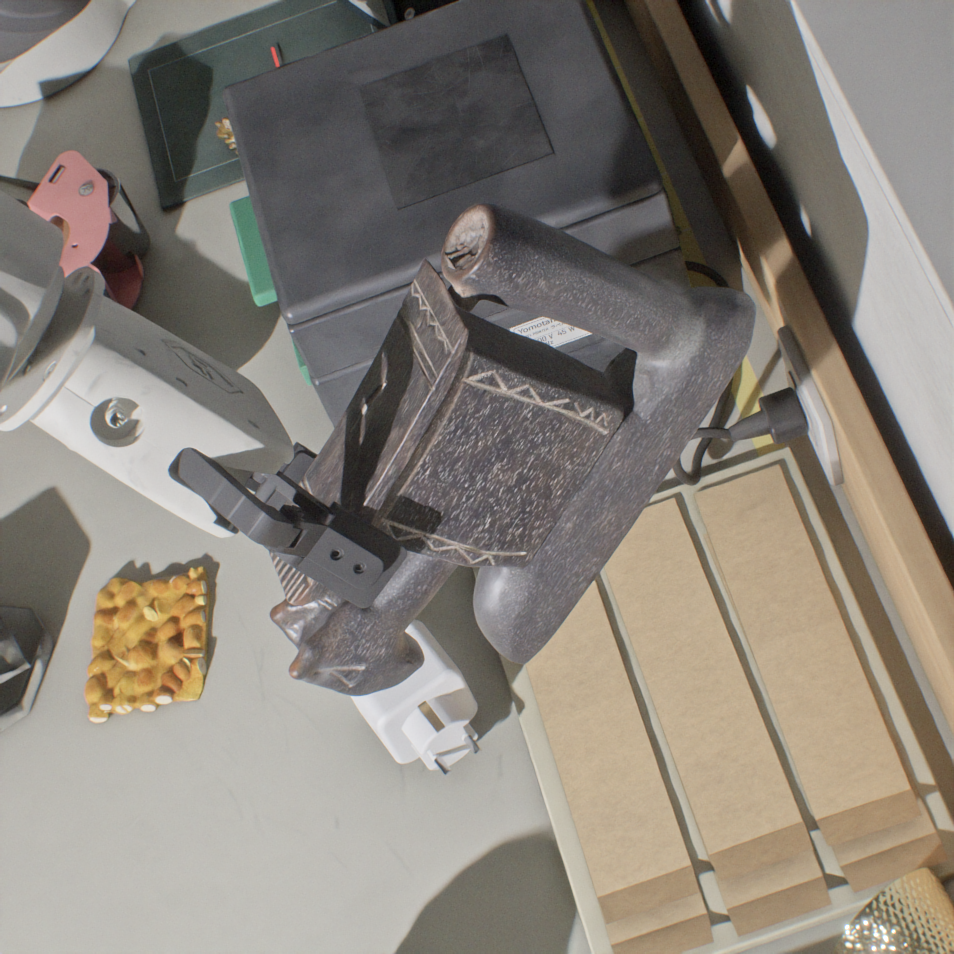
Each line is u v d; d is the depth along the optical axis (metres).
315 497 0.921
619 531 0.996
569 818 1.145
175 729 1.241
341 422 0.971
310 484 0.976
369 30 1.515
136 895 1.189
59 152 1.524
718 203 1.337
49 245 0.868
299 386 1.358
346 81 1.287
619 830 1.132
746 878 1.103
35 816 1.231
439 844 1.163
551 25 1.273
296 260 1.218
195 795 1.215
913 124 0.950
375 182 1.237
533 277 0.904
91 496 1.349
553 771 1.163
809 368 1.175
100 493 1.348
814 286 1.279
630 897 1.106
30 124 1.546
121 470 0.880
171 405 0.874
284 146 1.269
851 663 1.153
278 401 1.356
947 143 0.940
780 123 1.180
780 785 1.125
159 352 0.894
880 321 1.083
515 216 0.905
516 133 1.232
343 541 0.921
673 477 1.257
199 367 0.920
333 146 1.260
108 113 1.534
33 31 0.825
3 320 0.845
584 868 1.128
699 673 1.171
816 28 0.994
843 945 1.037
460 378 0.915
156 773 1.228
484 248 0.894
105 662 1.268
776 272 1.206
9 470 1.375
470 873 1.150
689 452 1.264
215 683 1.252
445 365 0.902
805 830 1.105
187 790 1.218
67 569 1.322
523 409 0.936
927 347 0.977
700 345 0.954
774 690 1.155
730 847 1.112
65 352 0.868
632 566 1.218
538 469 0.957
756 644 1.173
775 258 1.212
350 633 0.984
